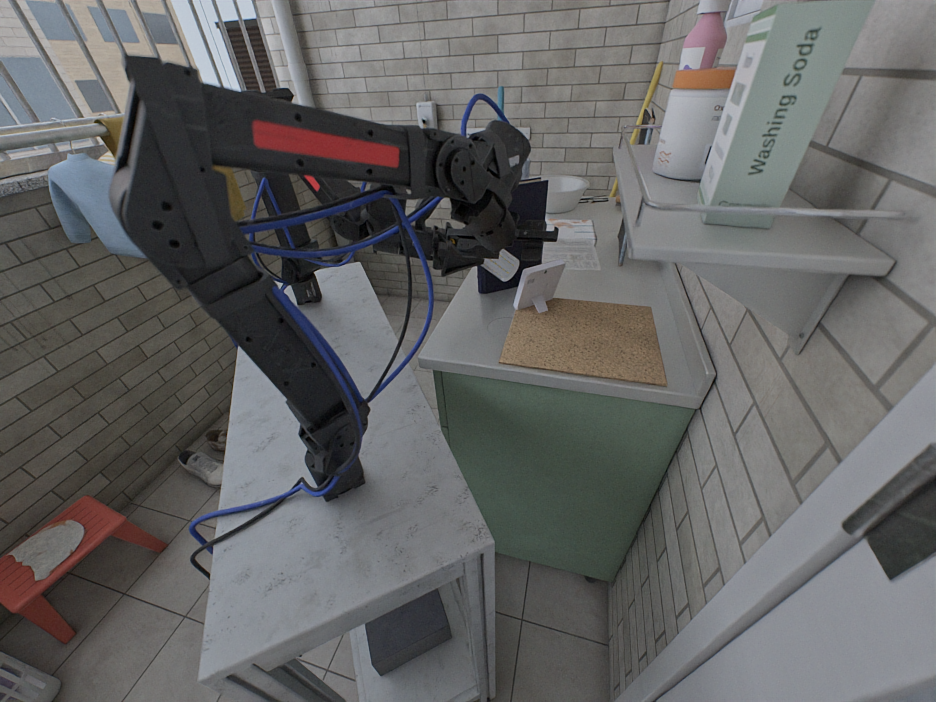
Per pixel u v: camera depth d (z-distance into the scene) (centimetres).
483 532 43.6
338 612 37.8
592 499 85.7
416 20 169.1
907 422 25.1
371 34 176.8
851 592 29.1
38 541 109.8
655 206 30.7
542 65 167.0
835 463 31.3
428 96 186.2
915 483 24.1
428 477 49.8
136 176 21.6
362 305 87.3
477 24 164.3
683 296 74.9
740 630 43.4
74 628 111.7
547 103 175.0
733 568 44.9
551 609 110.5
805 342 37.0
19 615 115.1
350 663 102.4
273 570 41.2
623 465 75.9
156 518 138.8
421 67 179.6
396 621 88.5
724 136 34.2
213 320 169.1
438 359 70.1
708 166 39.2
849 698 28.0
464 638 93.6
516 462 84.8
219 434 157.6
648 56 156.0
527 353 69.6
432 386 190.3
